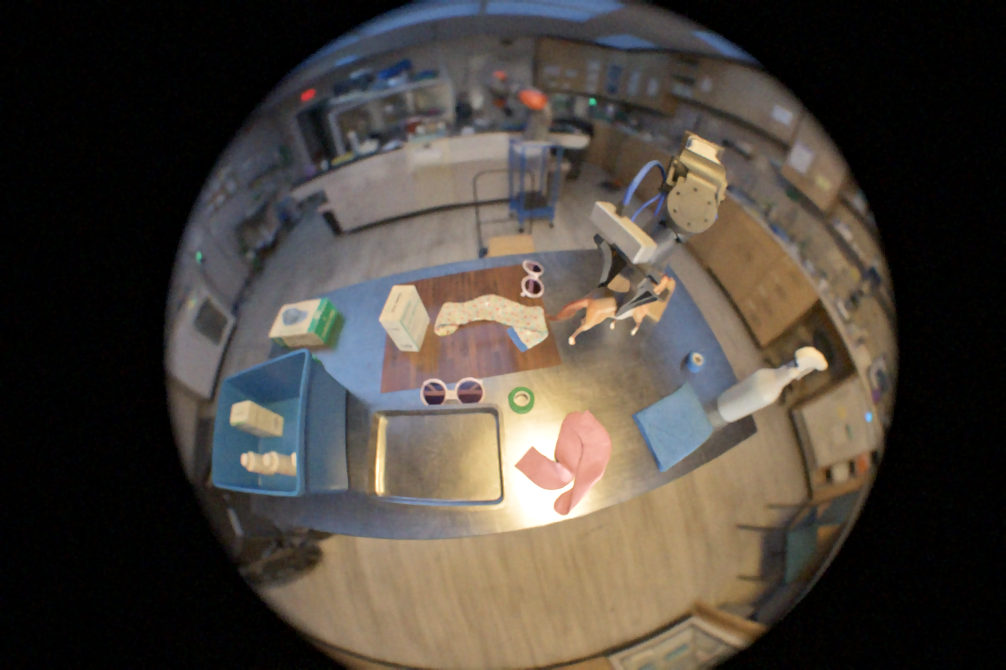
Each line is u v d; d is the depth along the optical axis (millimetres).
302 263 2101
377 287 664
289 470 335
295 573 587
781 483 1087
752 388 397
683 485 1175
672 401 499
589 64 2184
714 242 1963
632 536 1036
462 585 869
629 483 427
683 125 2033
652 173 2522
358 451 425
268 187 1865
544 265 729
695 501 1116
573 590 879
